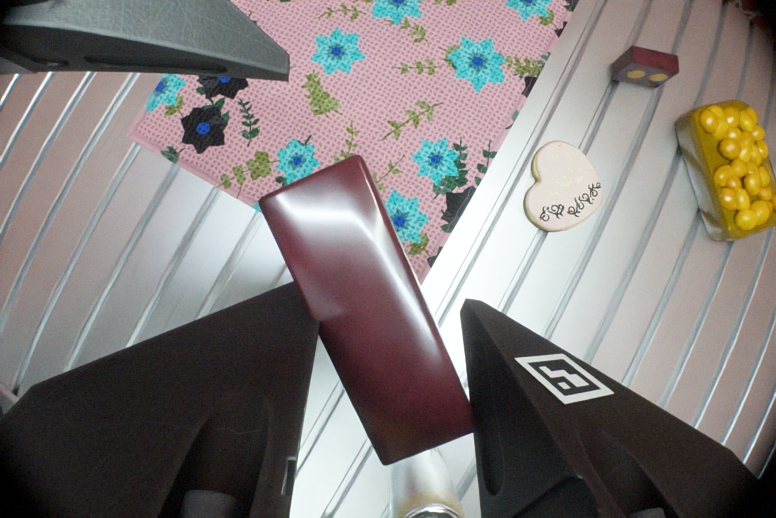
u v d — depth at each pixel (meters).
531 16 0.388
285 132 0.372
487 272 0.368
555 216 0.365
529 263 0.375
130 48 0.064
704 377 0.365
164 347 0.051
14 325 0.353
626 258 0.373
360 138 0.373
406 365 0.068
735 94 0.392
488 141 0.376
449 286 0.367
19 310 0.355
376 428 0.069
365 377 0.068
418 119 0.376
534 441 0.053
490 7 0.387
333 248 0.066
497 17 0.387
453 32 0.384
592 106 0.384
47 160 0.368
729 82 0.392
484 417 0.072
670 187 0.380
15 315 0.354
